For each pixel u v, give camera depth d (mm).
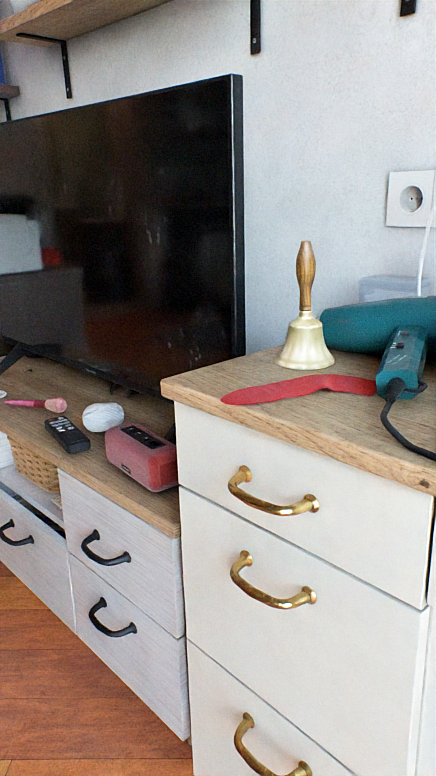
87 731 1142
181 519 800
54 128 1226
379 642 589
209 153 921
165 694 1005
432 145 884
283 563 667
